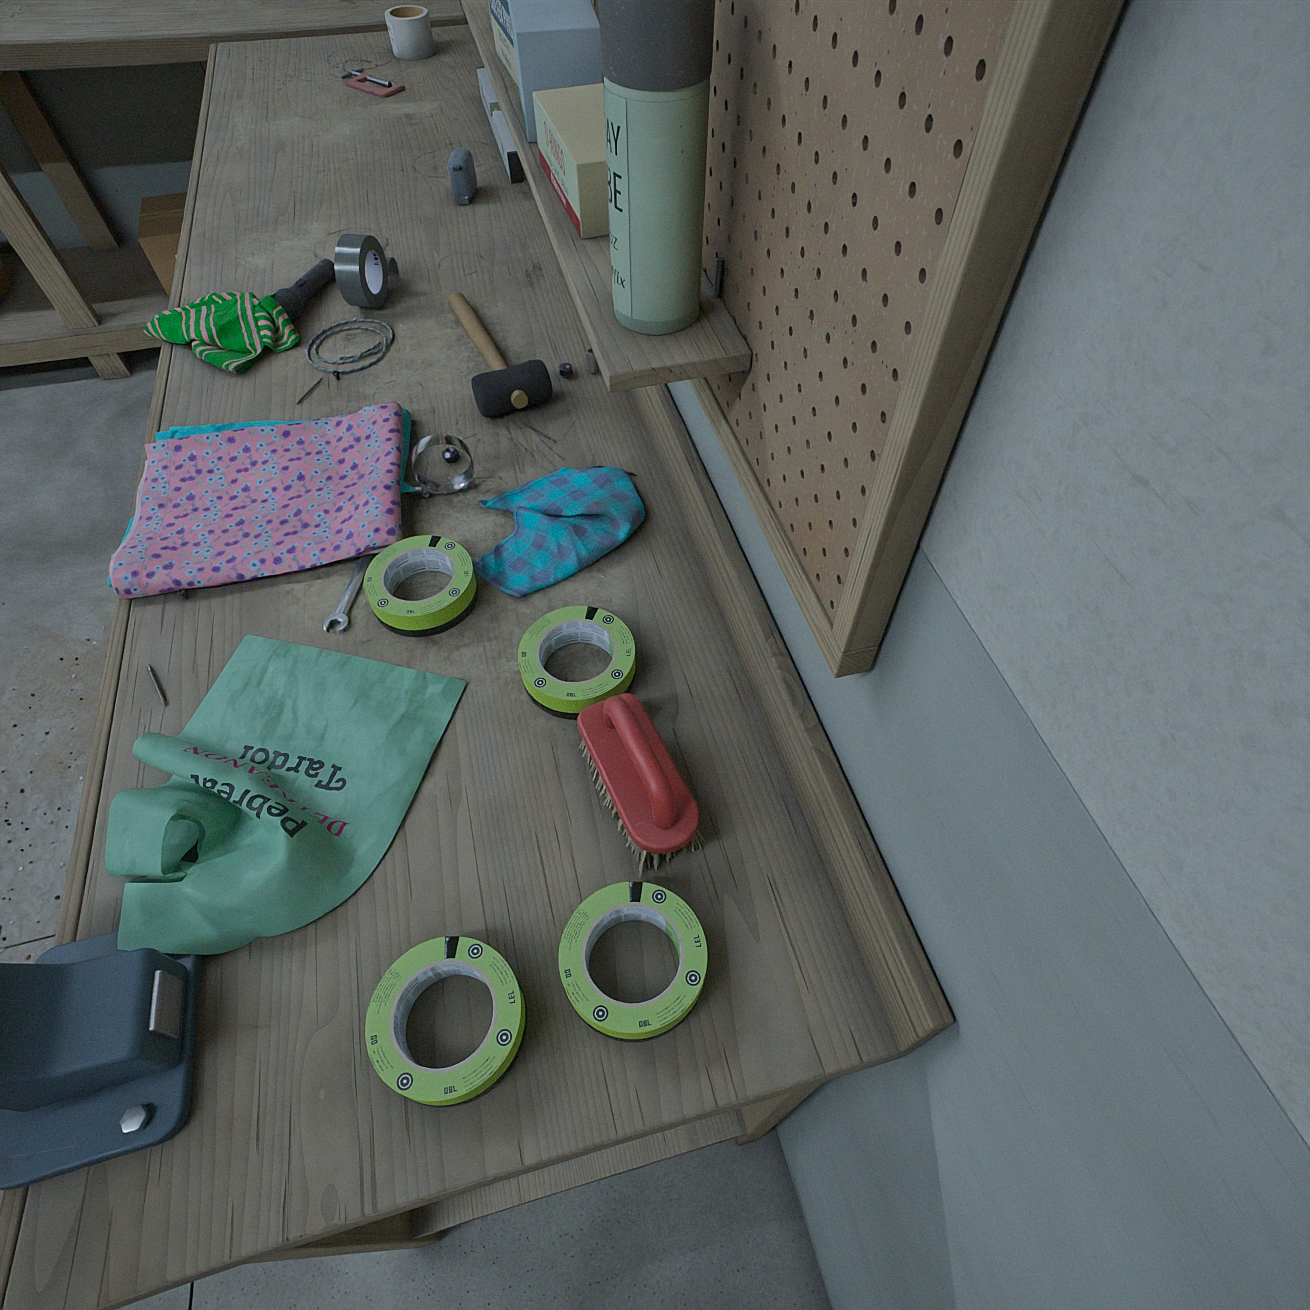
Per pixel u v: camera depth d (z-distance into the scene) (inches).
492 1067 22.65
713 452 33.09
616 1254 48.97
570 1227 49.77
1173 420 10.77
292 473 38.69
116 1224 21.73
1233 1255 13.24
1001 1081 19.78
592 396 43.42
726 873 27.54
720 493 33.39
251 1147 22.72
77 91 97.15
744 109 19.79
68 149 101.12
